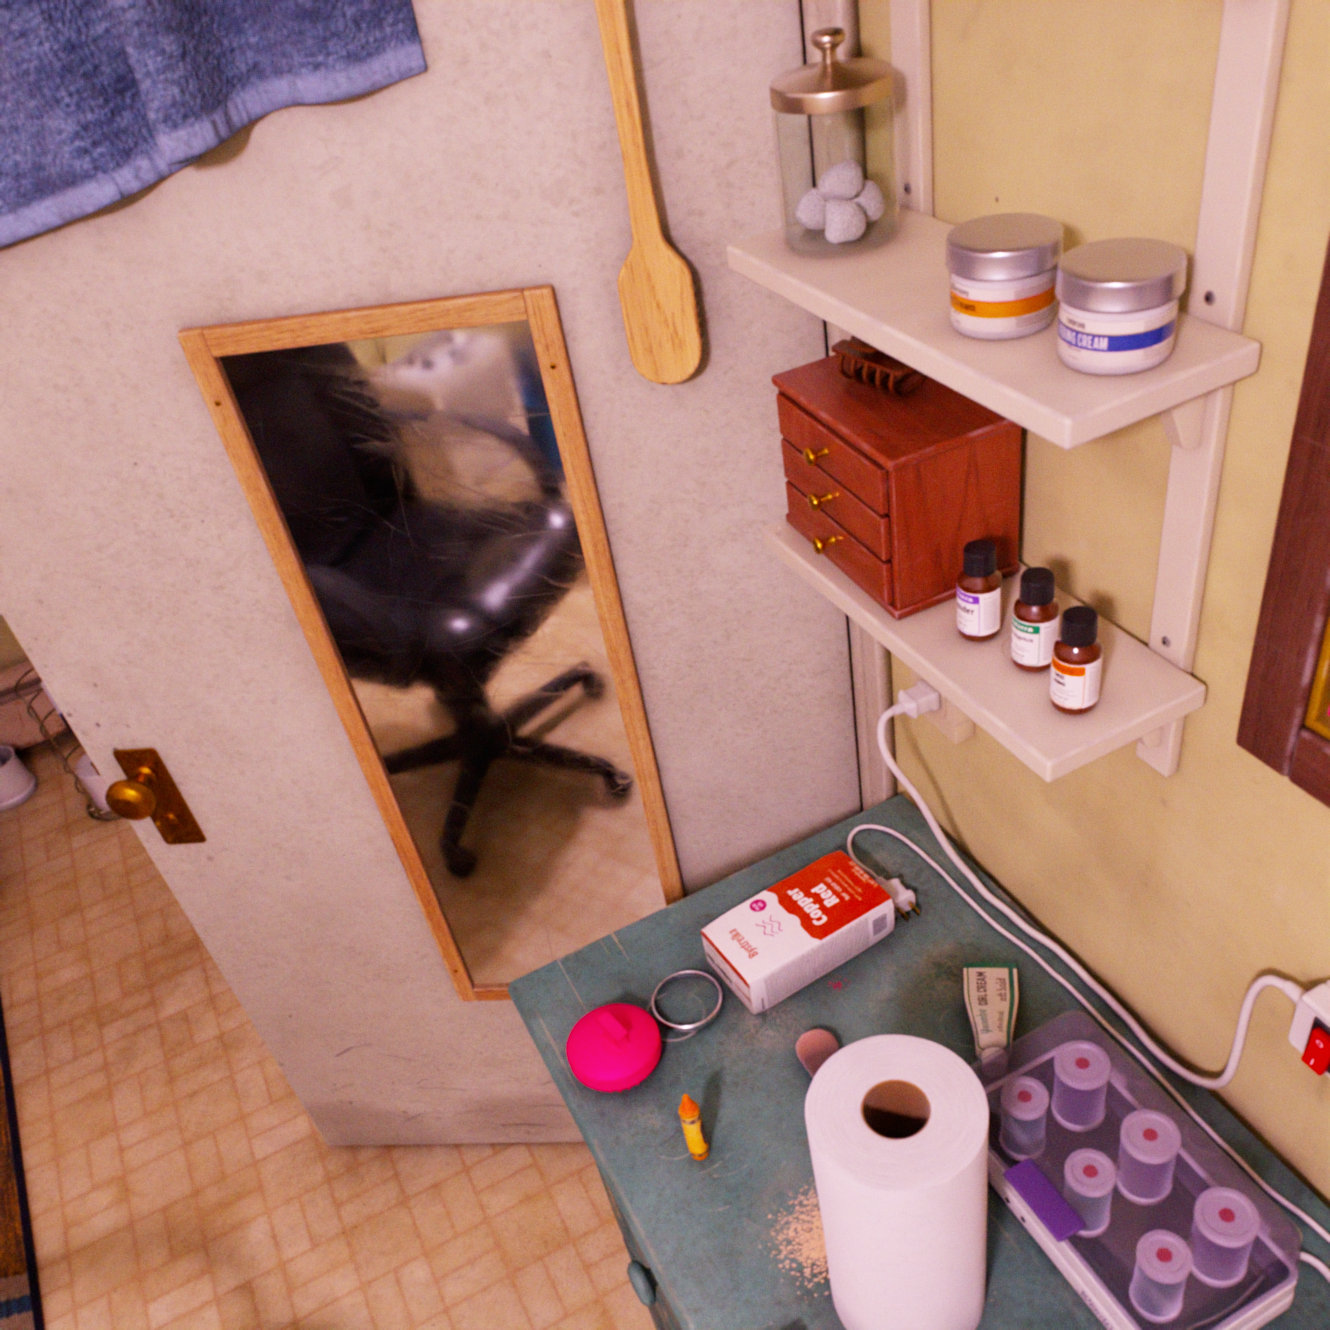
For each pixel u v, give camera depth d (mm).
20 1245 1989
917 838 1252
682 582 1262
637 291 1029
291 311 1102
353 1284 1867
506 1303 1810
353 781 1483
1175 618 807
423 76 968
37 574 1314
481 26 942
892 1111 801
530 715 1386
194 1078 2205
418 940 1672
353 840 1551
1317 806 777
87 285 1100
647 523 1219
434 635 1322
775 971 1095
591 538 1220
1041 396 645
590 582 1256
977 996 1087
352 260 1068
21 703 2936
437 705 1386
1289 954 860
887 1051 796
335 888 1614
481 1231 1902
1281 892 841
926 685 1129
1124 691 812
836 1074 789
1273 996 896
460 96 976
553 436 1157
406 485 1203
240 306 1103
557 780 1449
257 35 953
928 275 786
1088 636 763
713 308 1073
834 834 1273
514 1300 1812
